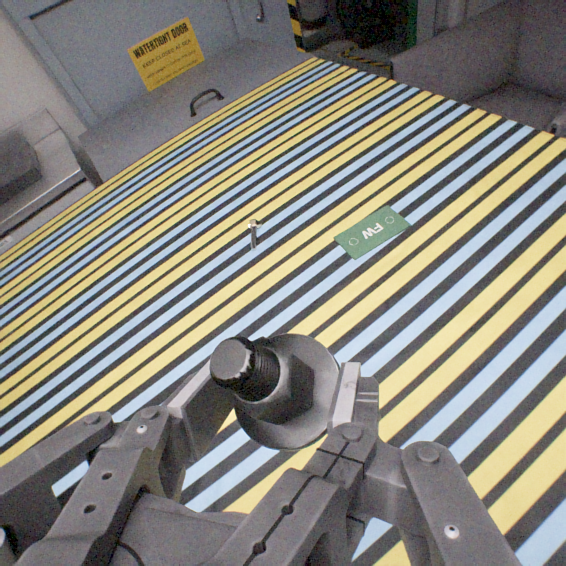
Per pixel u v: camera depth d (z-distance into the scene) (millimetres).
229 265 606
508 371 399
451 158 621
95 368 557
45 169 1038
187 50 1276
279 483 70
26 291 724
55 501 90
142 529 69
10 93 1089
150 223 734
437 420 391
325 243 580
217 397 133
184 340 543
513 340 417
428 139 666
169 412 109
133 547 65
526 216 512
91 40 1092
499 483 341
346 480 75
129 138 1052
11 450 508
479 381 402
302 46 1524
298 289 543
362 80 857
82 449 97
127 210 787
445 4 1859
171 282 620
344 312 501
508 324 430
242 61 1177
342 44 3108
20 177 973
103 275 681
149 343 557
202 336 539
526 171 561
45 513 88
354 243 561
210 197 729
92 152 1073
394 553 331
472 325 442
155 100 1176
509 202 534
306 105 848
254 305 547
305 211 634
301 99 872
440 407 398
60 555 55
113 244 728
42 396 552
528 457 346
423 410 402
